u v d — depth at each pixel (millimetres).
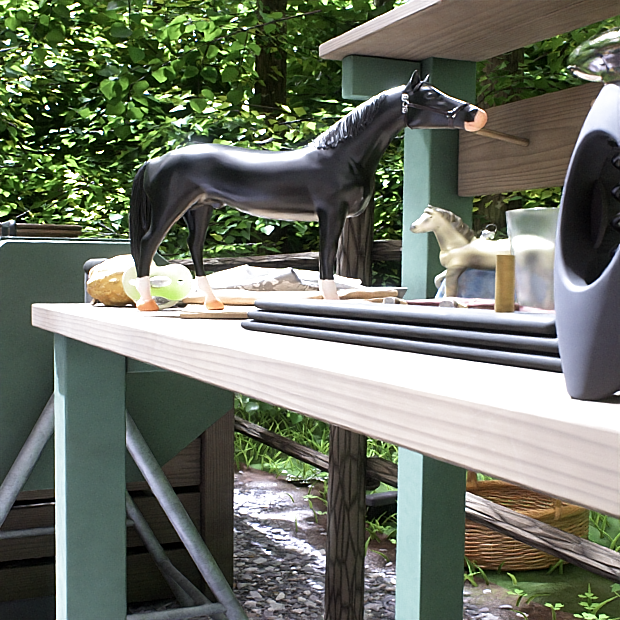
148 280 741
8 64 6950
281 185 704
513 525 1293
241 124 4871
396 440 320
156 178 730
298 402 391
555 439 246
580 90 925
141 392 1337
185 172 724
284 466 3295
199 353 505
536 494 2466
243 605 1960
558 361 341
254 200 712
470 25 951
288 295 837
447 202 1119
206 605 1358
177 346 540
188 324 637
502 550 2162
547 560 2183
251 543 2380
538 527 1258
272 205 711
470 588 2066
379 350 436
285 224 6074
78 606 977
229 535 1954
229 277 915
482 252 835
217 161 718
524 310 571
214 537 1941
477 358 382
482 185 1073
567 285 271
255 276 927
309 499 2864
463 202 1127
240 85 12083
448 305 551
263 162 711
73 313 808
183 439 1367
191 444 1928
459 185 1114
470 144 1093
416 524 1148
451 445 290
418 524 1144
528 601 1960
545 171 974
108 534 984
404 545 1175
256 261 2109
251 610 1940
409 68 1106
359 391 343
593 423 234
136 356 622
